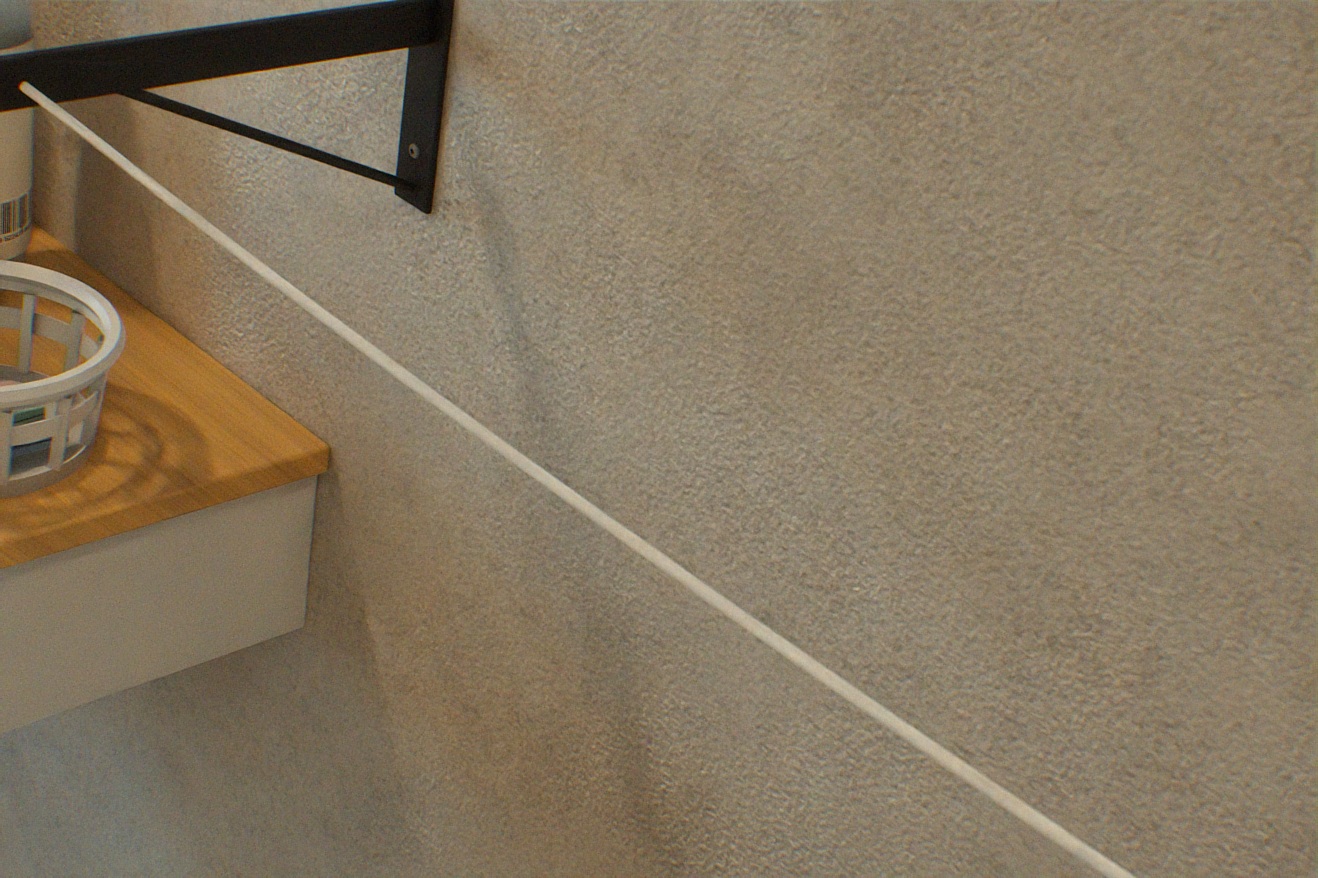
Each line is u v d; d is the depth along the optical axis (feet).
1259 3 2.673
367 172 3.824
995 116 2.991
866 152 3.168
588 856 4.018
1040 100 2.933
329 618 4.454
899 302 3.188
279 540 4.367
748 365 3.437
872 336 3.240
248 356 4.448
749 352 3.429
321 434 4.325
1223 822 2.988
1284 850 2.927
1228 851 2.993
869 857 3.495
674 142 3.442
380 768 4.446
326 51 3.645
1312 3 2.623
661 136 3.460
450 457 4.042
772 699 3.572
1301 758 2.876
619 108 3.513
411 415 4.098
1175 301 2.854
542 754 4.048
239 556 4.313
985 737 3.261
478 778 4.210
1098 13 2.838
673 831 3.828
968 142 3.034
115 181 4.660
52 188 4.857
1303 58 2.648
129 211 4.648
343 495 4.318
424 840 4.391
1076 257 2.949
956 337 3.128
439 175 3.878
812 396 3.355
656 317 3.562
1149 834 3.083
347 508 4.319
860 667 3.413
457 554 4.095
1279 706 2.881
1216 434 2.856
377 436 4.191
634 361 3.624
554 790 4.046
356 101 4.000
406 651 4.286
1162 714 3.020
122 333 4.085
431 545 4.147
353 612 4.387
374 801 4.490
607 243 3.606
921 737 2.272
